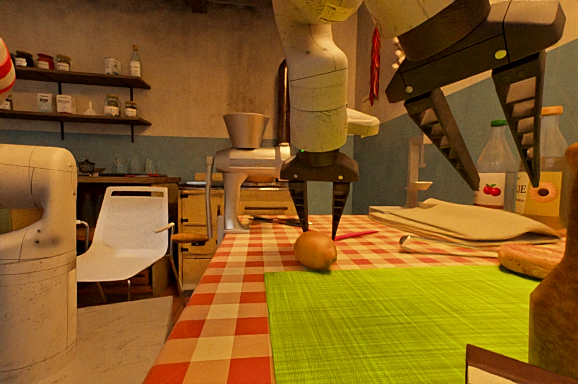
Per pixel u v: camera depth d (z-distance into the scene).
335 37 2.136
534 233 0.545
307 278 0.307
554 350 0.140
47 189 0.371
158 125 2.379
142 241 1.508
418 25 0.189
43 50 2.247
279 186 1.926
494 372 0.091
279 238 0.513
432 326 0.212
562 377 0.091
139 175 1.942
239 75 2.434
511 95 0.215
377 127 0.355
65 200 0.392
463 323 0.218
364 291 0.274
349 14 0.252
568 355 0.136
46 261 0.380
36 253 0.372
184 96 2.390
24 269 0.366
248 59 2.434
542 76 0.195
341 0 0.234
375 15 0.197
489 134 0.909
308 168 0.375
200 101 2.408
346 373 0.160
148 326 0.512
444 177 1.122
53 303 0.390
